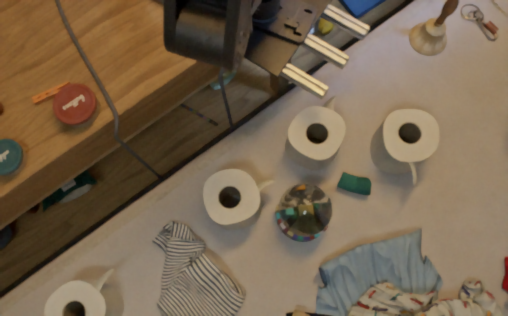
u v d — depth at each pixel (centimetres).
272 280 88.9
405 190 91.9
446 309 79.1
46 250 126.8
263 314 87.5
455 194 91.2
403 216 90.7
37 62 85.2
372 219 90.8
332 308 86.4
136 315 88.6
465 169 92.3
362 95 97.3
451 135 94.2
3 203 81.7
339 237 90.3
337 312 86.1
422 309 81.4
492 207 90.2
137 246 91.8
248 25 53.3
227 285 84.3
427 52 98.1
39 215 129.4
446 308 79.3
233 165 94.9
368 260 85.5
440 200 91.1
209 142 132.6
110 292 85.7
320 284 88.2
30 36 86.7
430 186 91.9
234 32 48.7
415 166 85.5
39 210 129.7
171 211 93.2
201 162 96.2
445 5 86.7
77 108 79.4
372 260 85.5
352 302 85.9
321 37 138.5
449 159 93.0
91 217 128.5
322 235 90.5
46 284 90.9
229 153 95.6
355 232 90.4
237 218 82.3
